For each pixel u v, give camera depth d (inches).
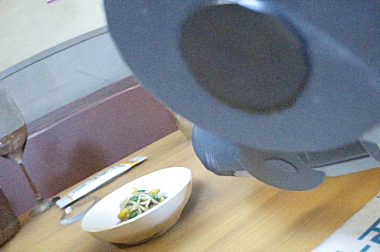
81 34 38.13
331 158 2.79
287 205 7.68
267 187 9.17
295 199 7.78
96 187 18.15
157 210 8.23
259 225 7.39
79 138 35.41
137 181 11.74
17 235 16.00
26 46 34.96
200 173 13.12
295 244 6.07
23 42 34.71
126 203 9.72
